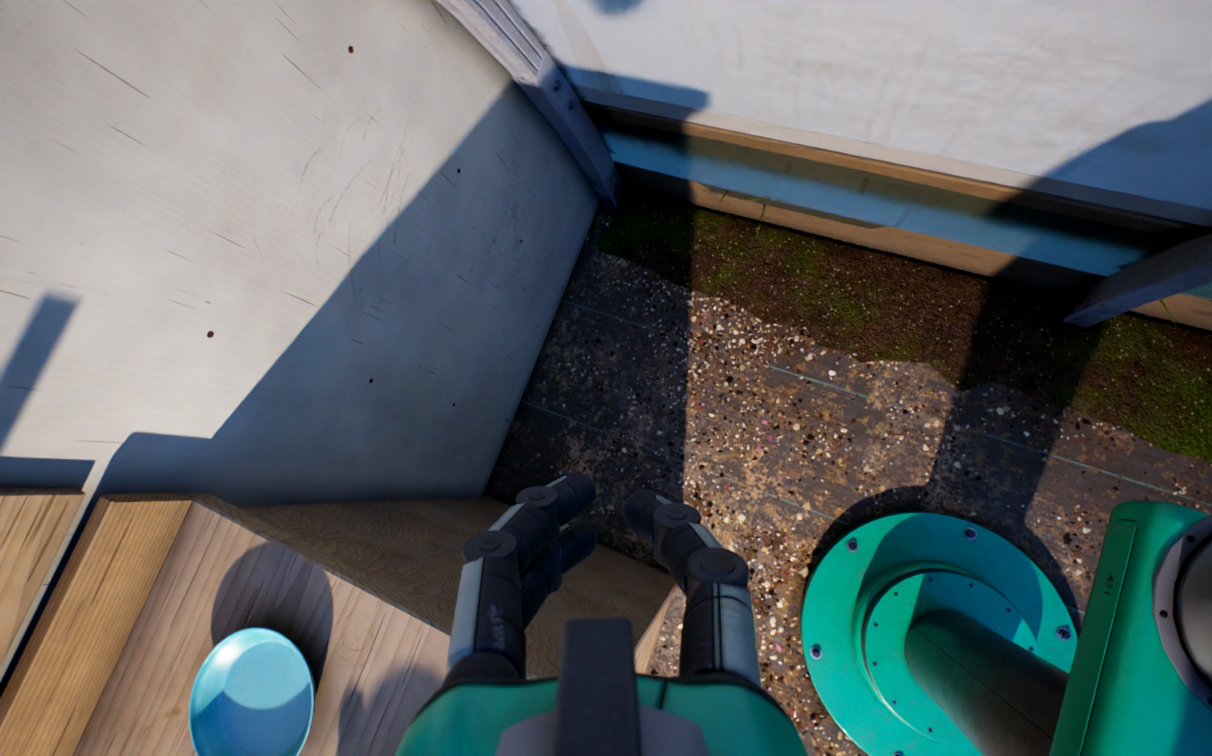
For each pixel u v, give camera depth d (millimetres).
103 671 620
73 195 498
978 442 1286
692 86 981
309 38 654
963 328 1339
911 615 1119
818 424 1367
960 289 1358
